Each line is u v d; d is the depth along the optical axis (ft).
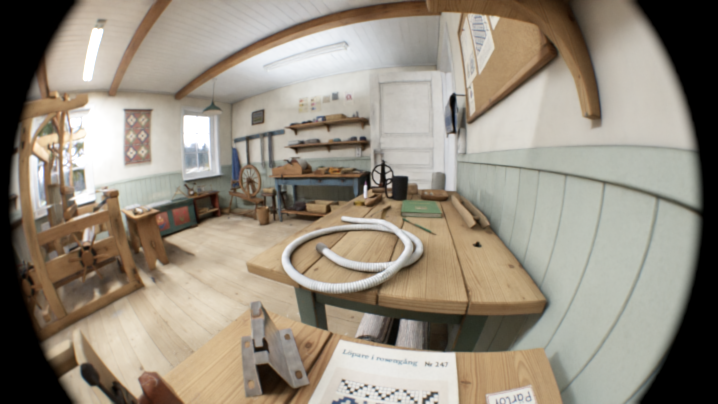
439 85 6.309
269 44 5.428
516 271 1.033
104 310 2.034
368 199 2.978
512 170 1.422
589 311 0.386
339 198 10.818
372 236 1.798
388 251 1.490
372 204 2.947
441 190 3.799
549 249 0.822
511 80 1.108
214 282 4.627
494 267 1.128
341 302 1.420
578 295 0.492
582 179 0.561
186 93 7.647
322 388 0.513
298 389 0.508
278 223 10.064
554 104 0.711
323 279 1.135
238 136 12.314
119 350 1.409
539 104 0.874
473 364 0.553
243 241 7.623
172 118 7.968
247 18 4.011
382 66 8.541
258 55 6.544
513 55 0.986
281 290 4.637
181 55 4.652
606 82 0.276
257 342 0.515
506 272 1.046
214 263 5.654
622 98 0.218
